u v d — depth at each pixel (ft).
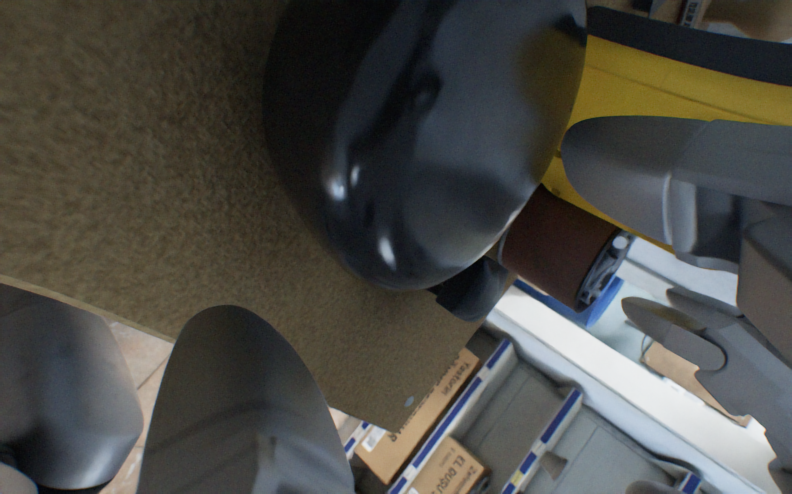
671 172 0.296
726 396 0.767
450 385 7.686
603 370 6.178
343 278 0.767
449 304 0.729
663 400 5.851
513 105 0.464
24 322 1.479
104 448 1.353
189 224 0.508
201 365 0.197
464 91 0.391
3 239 0.397
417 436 7.475
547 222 1.111
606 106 0.799
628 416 6.755
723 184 0.269
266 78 0.447
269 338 0.218
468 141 0.435
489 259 0.769
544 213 1.121
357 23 0.350
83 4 0.360
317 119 0.372
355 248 0.426
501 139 0.481
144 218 0.468
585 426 7.966
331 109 0.361
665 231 0.323
